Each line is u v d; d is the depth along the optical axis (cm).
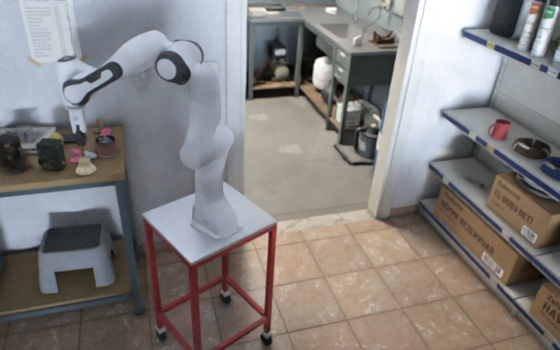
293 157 396.2
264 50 529.9
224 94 243.7
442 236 314.5
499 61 288.0
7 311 217.6
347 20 471.6
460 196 283.8
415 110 288.1
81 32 207.1
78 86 159.6
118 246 261.0
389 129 294.9
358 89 491.8
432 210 316.7
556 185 219.8
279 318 245.9
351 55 377.3
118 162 202.7
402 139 295.7
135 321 238.2
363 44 398.3
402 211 331.3
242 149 264.2
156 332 228.9
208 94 156.4
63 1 198.5
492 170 306.7
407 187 321.5
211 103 158.4
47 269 223.1
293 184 359.5
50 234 232.8
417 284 274.3
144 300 250.5
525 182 246.6
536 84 265.3
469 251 281.8
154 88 230.6
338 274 277.5
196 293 175.5
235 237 179.7
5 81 208.2
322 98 467.6
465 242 286.1
